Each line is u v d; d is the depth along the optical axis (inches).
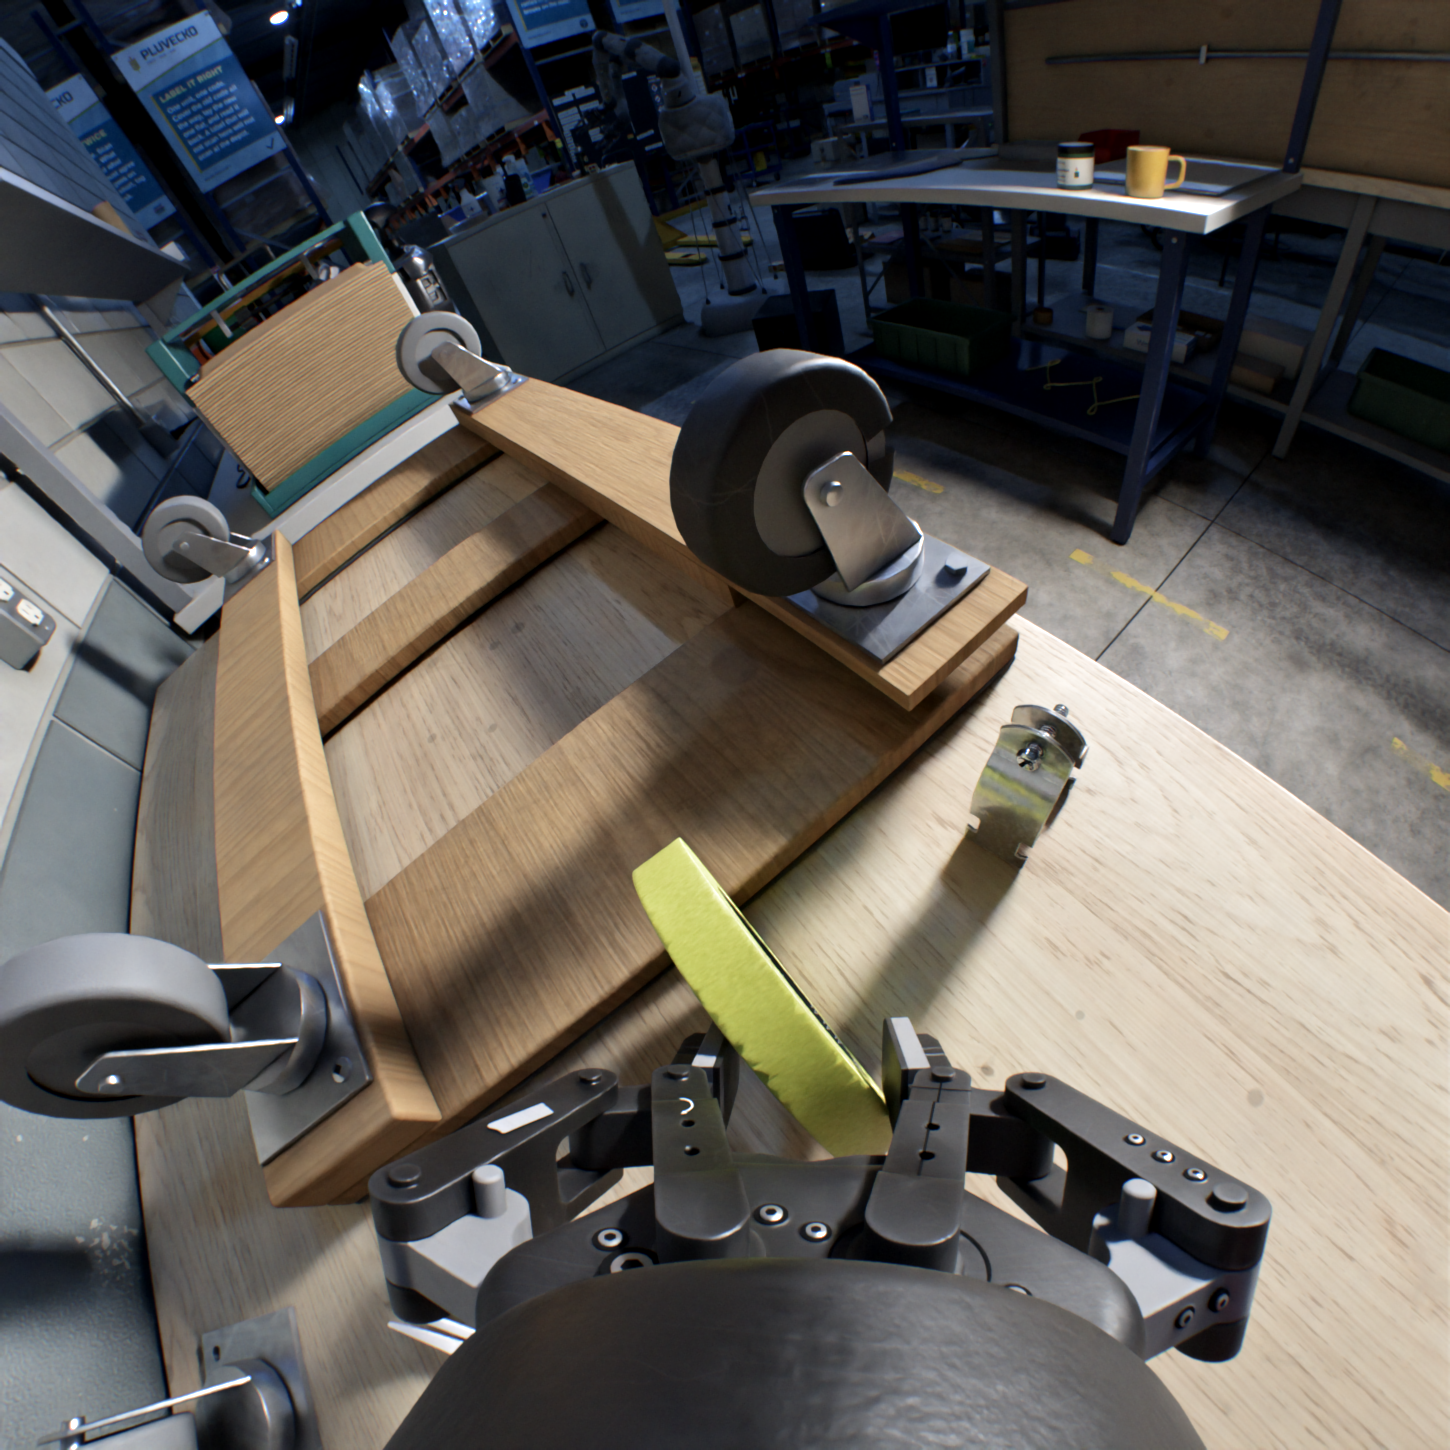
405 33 222.44
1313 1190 5.58
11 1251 6.53
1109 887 9.18
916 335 70.38
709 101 80.65
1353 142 30.85
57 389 28.44
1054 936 9.04
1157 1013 7.83
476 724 15.49
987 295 80.30
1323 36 24.61
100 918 14.57
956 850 10.37
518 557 17.91
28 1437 4.69
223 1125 10.44
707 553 8.71
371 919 11.60
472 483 24.79
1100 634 52.74
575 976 9.84
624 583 17.14
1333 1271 4.89
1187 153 42.68
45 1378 5.52
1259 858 8.52
